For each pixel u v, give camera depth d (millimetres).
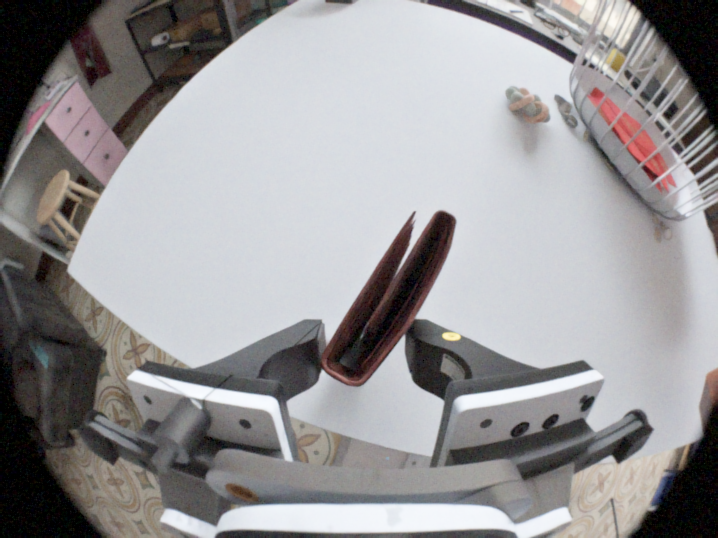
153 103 1390
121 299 202
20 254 661
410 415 190
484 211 248
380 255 229
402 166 259
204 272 216
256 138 264
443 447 55
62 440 408
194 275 215
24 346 420
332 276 221
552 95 340
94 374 744
